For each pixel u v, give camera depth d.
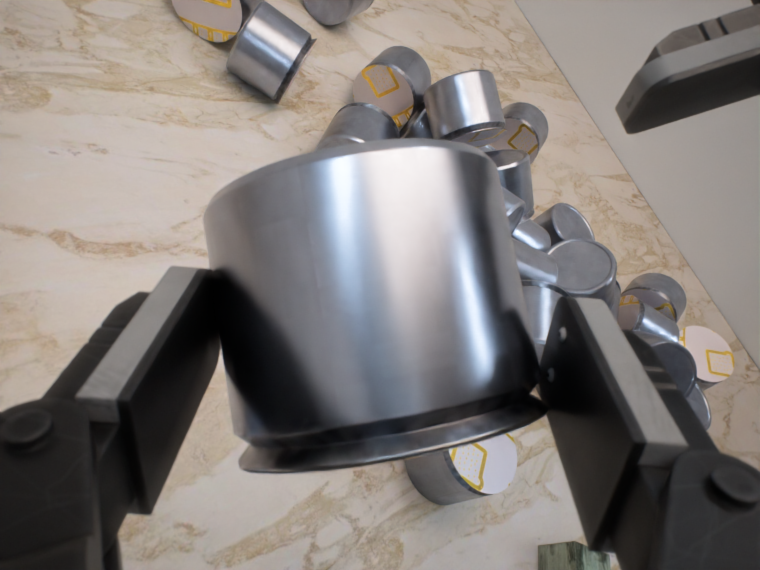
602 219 0.702
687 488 0.064
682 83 0.122
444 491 0.369
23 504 0.056
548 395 0.105
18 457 0.061
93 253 0.339
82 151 0.365
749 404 0.693
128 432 0.074
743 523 0.060
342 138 0.427
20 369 0.292
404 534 0.367
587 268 0.468
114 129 0.385
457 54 0.690
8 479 0.059
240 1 0.438
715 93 0.132
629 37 0.759
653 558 0.059
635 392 0.079
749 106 0.685
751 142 0.692
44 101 0.366
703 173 0.736
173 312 0.088
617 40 0.770
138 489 0.079
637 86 0.127
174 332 0.086
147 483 0.080
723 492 0.062
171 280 0.096
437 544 0.377
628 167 0.800
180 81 0.435
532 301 0.379
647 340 0.492
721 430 0.632
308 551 0.330
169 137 0.406
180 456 0.315
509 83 0.730
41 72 0.374
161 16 0.454
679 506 0.061
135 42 0.428
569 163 0.721
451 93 0.447
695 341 0.576
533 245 0.492
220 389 0.344
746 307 0.740
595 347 0.087
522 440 0.461
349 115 0.445
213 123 0.434
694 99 0.132
